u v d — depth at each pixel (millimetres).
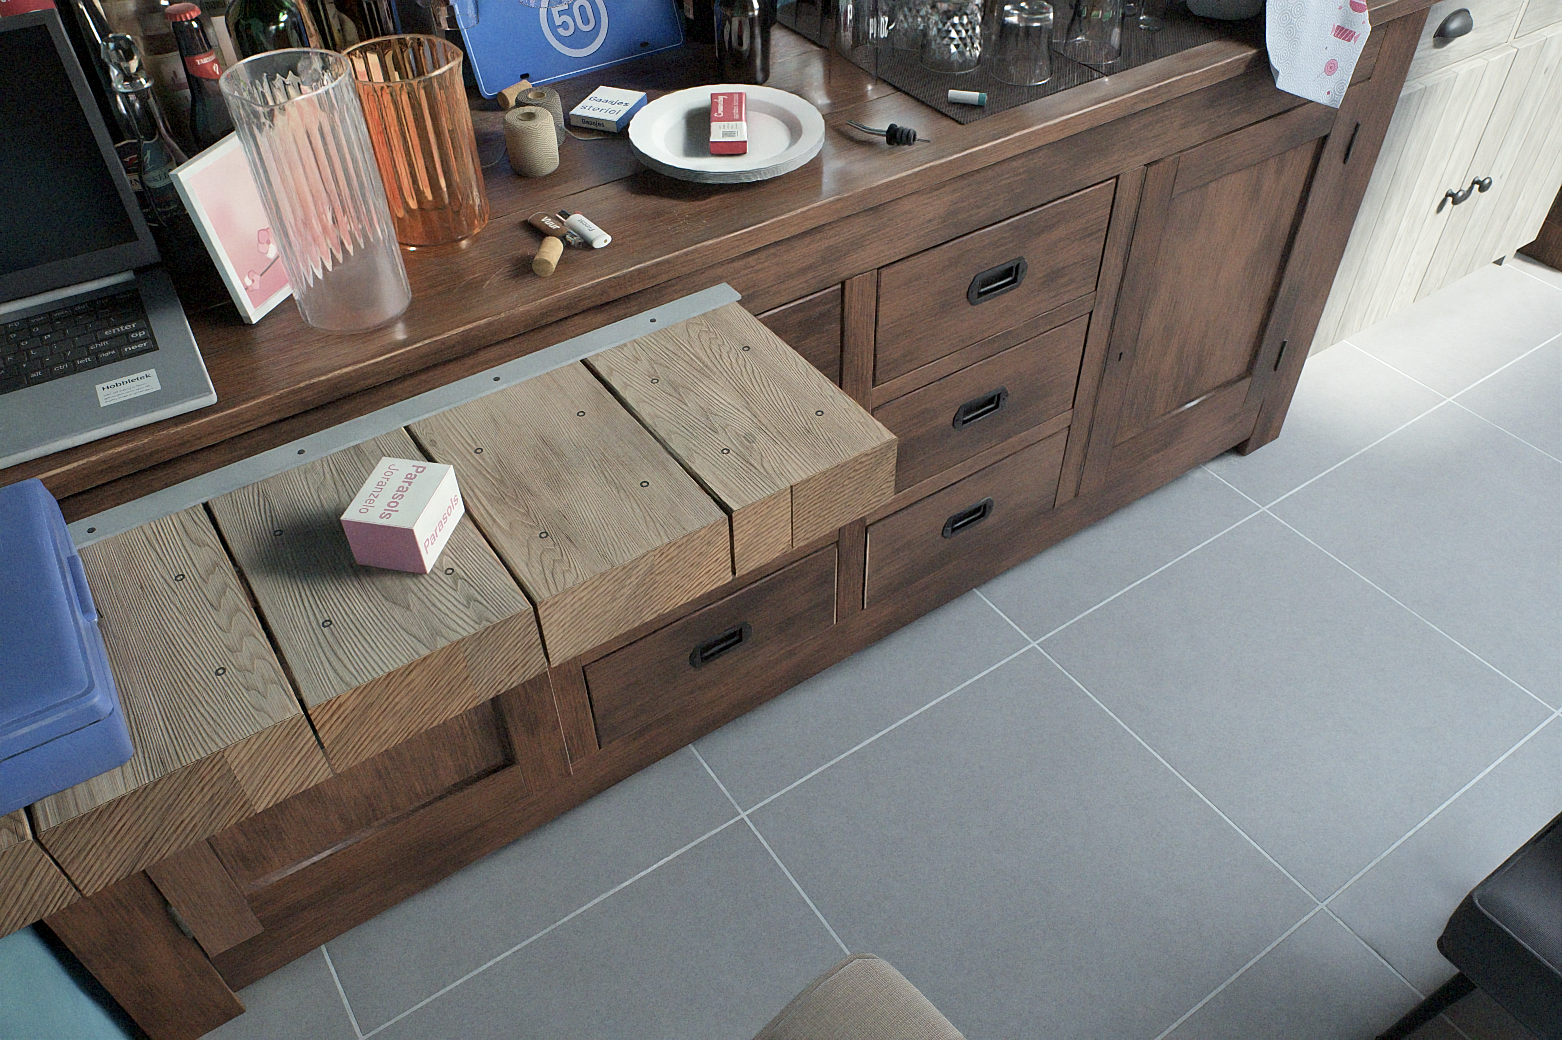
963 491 1871
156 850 825
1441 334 2715
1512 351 2665
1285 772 1860
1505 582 2152
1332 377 2600
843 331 1501
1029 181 1539
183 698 839
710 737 1916
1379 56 1843
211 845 1375
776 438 1042
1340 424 2482
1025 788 1842
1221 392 2178
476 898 1713
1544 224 2890
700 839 1782
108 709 759
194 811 824
